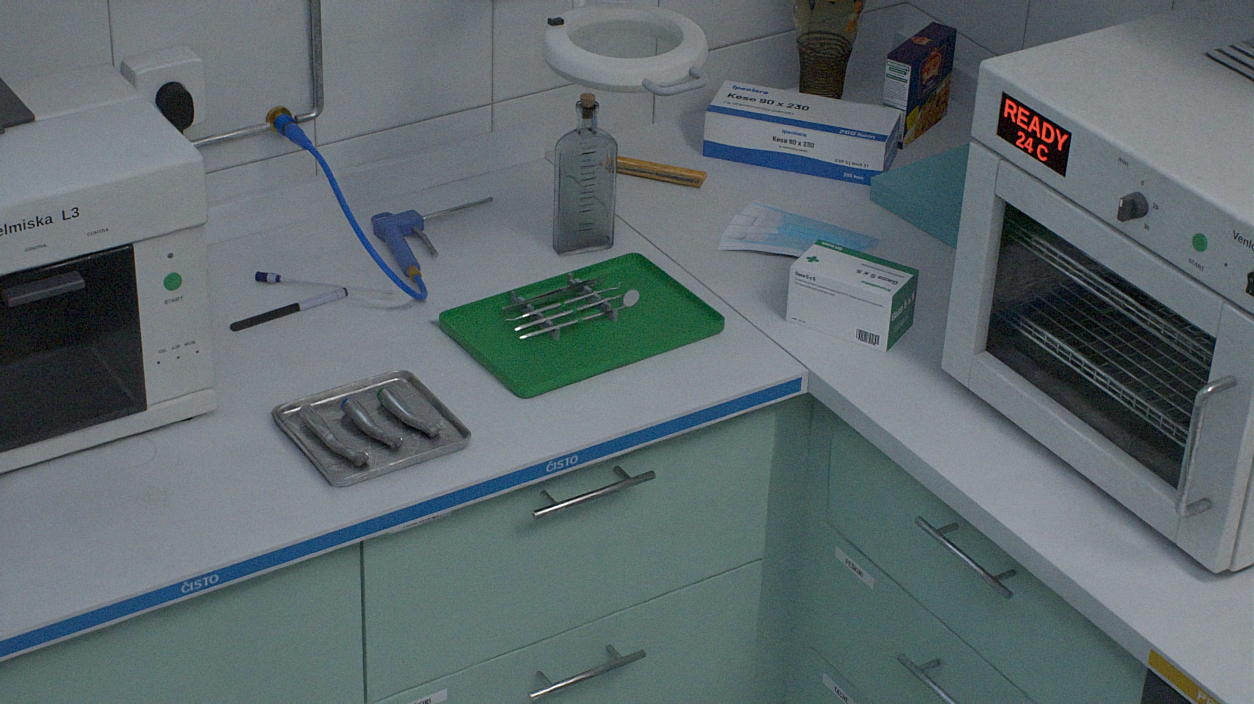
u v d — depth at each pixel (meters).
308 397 2.607
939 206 2.993
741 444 2.773
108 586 2.339
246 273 2.851
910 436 2.612
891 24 3.380
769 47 3.273
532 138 3.098
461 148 3.042
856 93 3.323
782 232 2.965
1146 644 2.333
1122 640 2.364
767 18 3.246
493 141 3.065
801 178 3.106
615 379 2.686
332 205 2.974
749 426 2.766
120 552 2.385
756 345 2.758
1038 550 2.446
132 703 2.454
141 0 2.714
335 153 2.962
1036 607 2.538
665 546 2.786
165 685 2.467
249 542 2.407
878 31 3.372
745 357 2.735
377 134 2.983
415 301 2.811
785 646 3.015
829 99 3.153
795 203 3.048
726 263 2.914
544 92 3.096
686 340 2.744
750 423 2.765
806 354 2.745
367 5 2.883
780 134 3.096
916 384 2.701
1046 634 2.536
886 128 3.089
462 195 3.033
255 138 2.887
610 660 2.829
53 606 2.309
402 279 2.853
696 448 2.735
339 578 2.529
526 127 3.089
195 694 2.496
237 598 2.464
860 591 2.827
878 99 3.310
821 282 2.754
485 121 3.066
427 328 2.762
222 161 2.876
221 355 2.697
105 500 2.457
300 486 2.491
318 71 2.865
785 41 3.284
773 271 2.902
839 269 2.762
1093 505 2.516
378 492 2.487
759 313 2.818
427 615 2.625
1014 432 2.626
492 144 3.067
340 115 2.938
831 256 2.786
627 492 2.707
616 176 3.091
